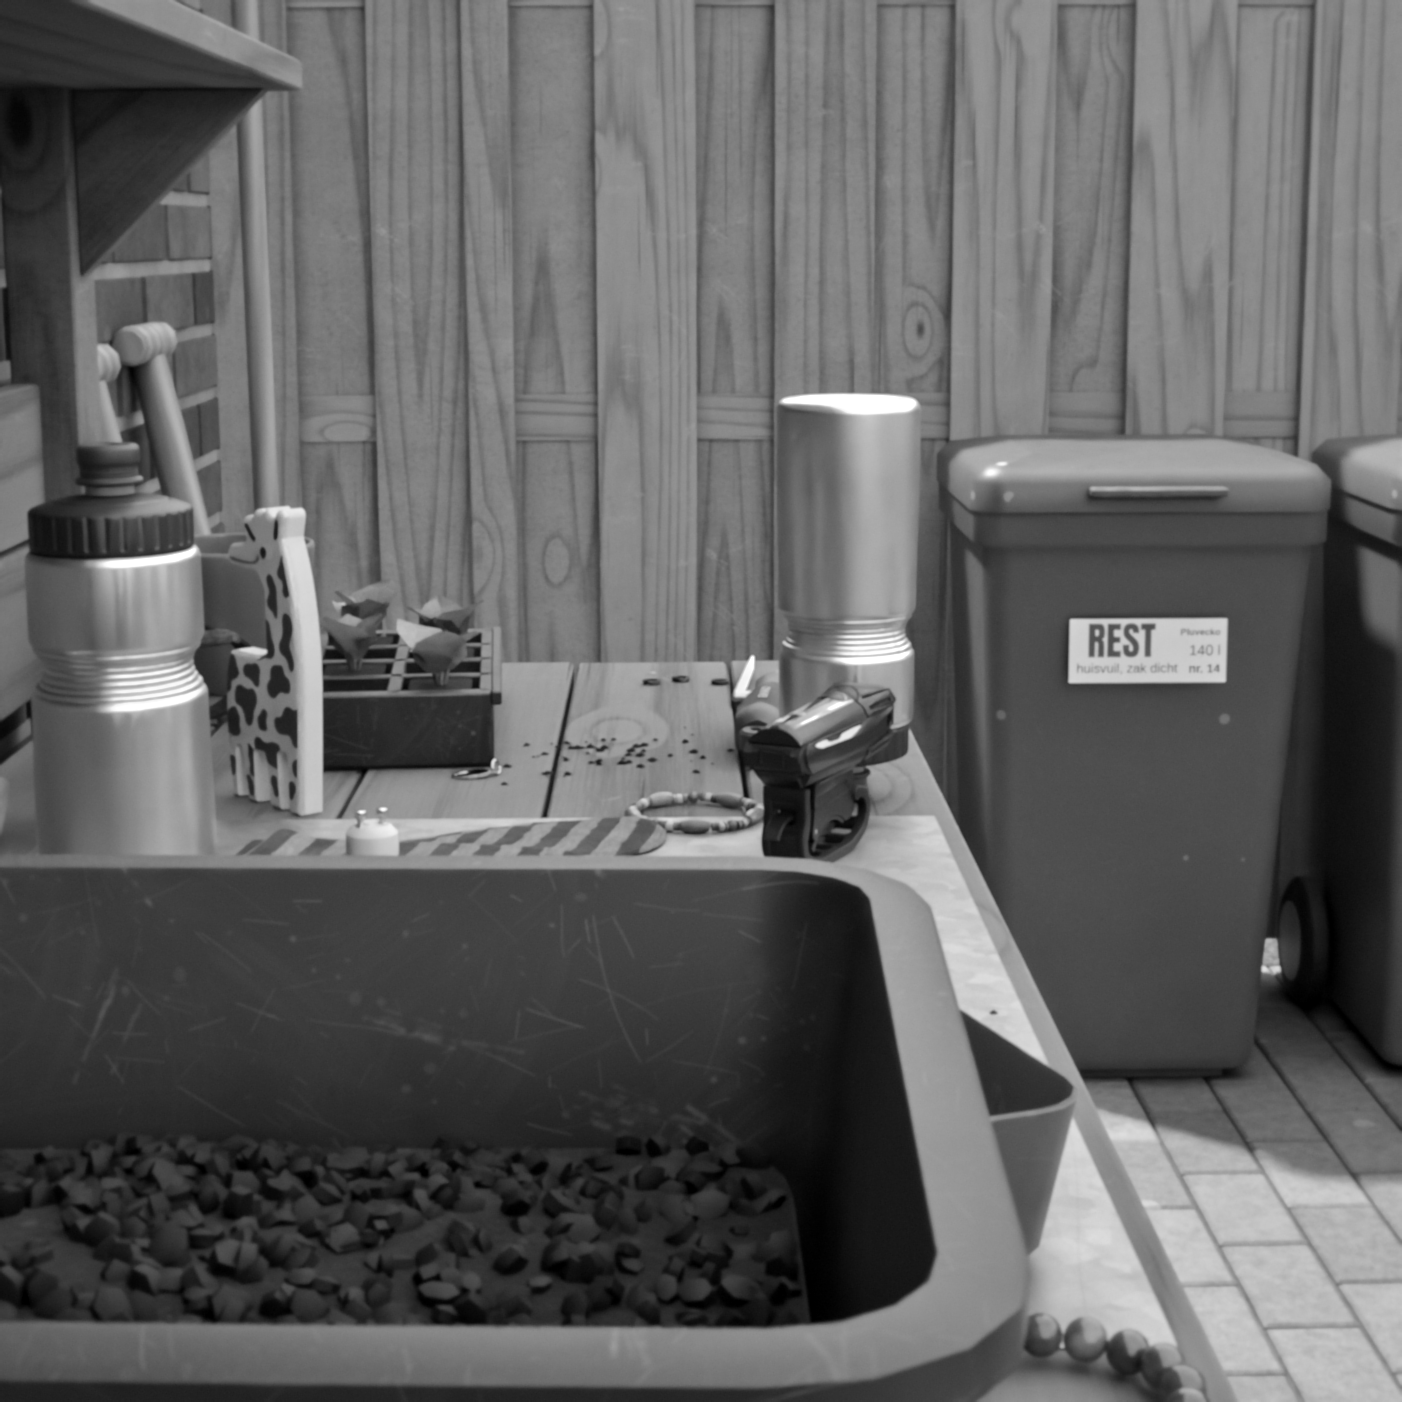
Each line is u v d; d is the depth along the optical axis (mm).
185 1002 633
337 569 3731
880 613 1213
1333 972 3631
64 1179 572
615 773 1331
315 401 3677
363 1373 350
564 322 3660
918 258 3645
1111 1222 720
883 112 3602
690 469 3687
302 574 1217
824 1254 608
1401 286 3641
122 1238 544
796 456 1206
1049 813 3254
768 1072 629
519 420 3685
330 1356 354
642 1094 632
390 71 3565
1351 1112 3246
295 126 3598
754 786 1297
